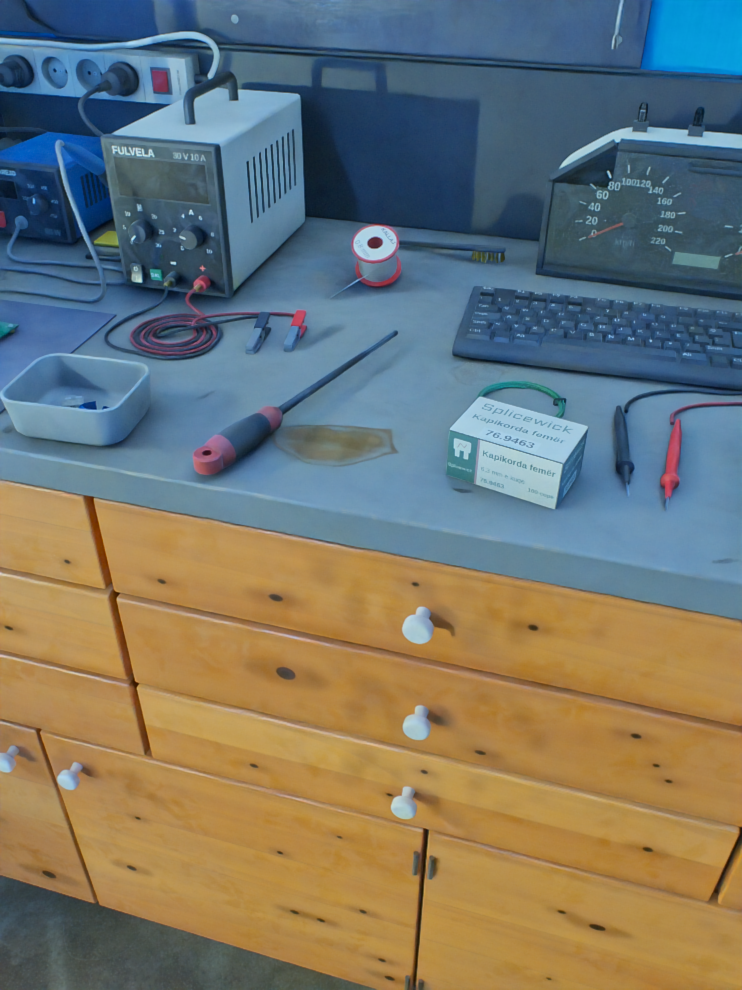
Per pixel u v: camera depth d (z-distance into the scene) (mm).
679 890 832
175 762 950
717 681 668
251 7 1074
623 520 660
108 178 922
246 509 694
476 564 660
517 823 842
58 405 783
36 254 1088
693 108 1000
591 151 958
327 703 816
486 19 1010
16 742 1021
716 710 685
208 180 891
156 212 929
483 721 770
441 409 790
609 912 886
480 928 973
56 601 841
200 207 911
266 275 1039
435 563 679
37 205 1063
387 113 1098
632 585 631
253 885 1062
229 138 902
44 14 1150
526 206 1117
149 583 787
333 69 1085
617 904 874
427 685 763
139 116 1191
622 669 688
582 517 662
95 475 719
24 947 1295
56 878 1209
